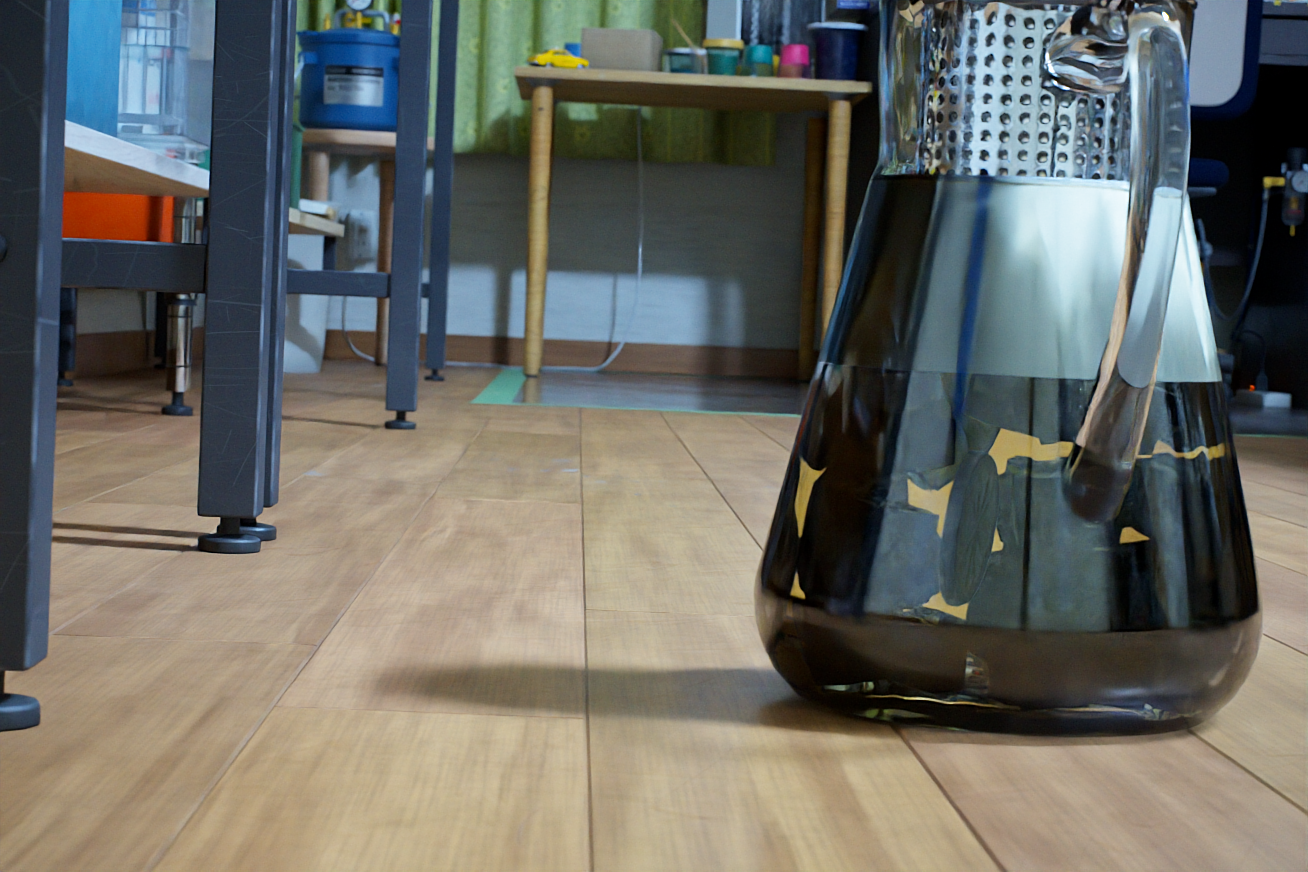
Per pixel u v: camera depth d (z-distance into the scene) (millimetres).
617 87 4717
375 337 4945
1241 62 4340
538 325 4638
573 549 1430
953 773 778
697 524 1632
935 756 806
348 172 5267
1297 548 1653
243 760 747
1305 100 4796
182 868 606
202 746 767
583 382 4452
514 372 4851
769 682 951
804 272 5092
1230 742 860
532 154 4621
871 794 738
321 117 4725
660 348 5293
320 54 4724
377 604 1137
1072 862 657
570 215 5283
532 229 4625
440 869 616
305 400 3219
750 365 5300
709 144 5173
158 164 2137
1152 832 700
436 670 944
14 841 627
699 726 844
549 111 4617
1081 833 695
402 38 2604
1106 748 836
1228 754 835
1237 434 3424
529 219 4629
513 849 642
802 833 678
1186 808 738
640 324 5298
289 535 1439
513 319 5290
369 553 1358
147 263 1321
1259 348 5043
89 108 1897
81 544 1339
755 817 697
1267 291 5002
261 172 1316
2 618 774
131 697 852
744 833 675
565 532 1534
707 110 5170
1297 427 3809
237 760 747
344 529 1490
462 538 1466
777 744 816
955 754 812
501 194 5277
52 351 790
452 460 2164
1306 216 4756
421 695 883
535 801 705
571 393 3886
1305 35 4501
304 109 4759
